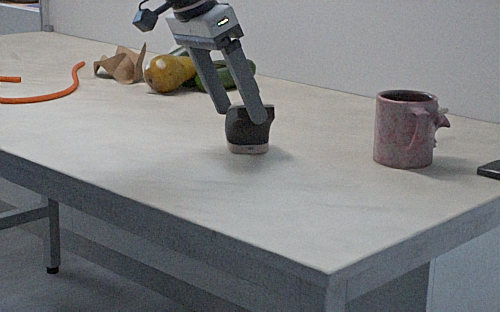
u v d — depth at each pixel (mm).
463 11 1570
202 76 1347
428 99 1321
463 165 1316
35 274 2606
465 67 1589
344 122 1548
